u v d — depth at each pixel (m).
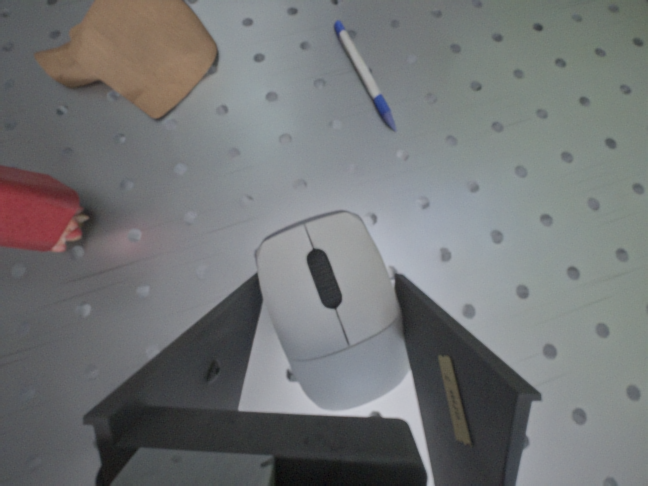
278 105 0.200
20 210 0.131
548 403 0.156
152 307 0.167
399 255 0.176
